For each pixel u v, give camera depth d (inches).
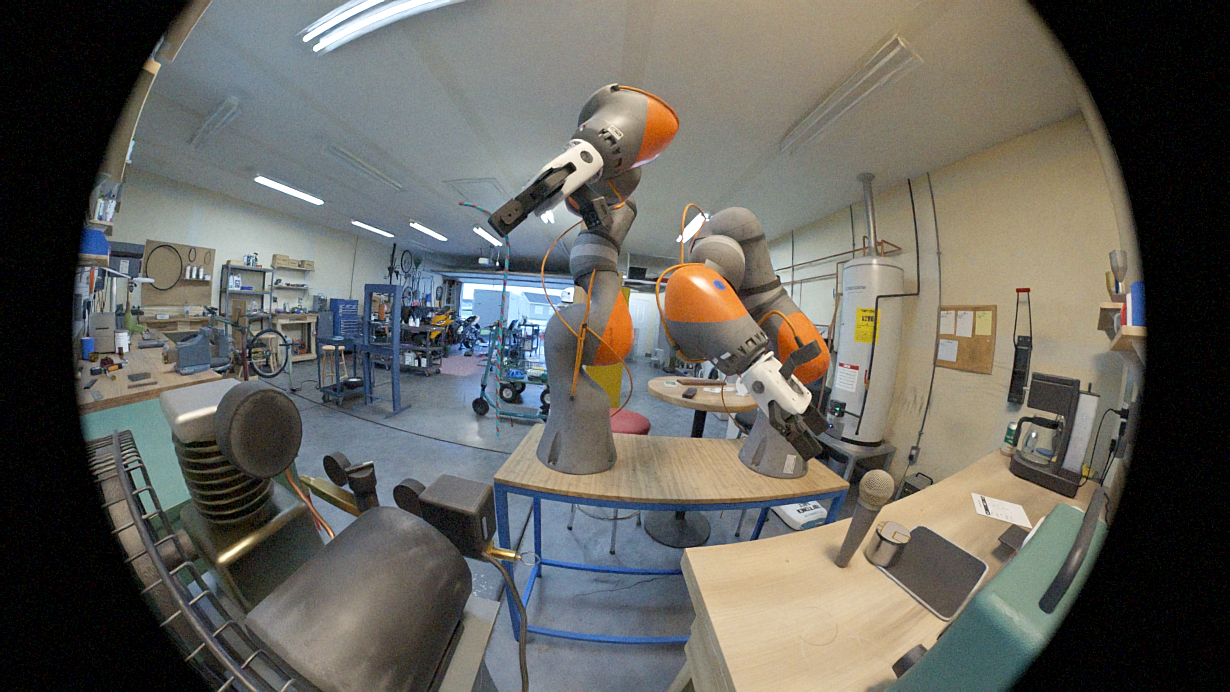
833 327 95.01
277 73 20.78
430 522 10.21
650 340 386.66
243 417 3.80
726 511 62.82
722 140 69.49
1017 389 21.35
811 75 35.79
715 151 76.11
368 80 38.62
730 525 56.84
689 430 123.44
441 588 6.15
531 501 62.85
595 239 28.41
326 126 49.43
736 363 15.80
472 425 103.15
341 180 87.73
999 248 26.30
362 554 5.13
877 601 6.20
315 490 10.79
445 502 10.39
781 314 15.16
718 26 31.38
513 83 51.81
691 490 24.19
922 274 53.77
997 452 13.94
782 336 26.11
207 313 54.62
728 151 74.51
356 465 11.22
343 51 26.48
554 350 27.16
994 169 22.07
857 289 63.17
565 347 26.80
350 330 175.54
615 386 135.33
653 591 37.96
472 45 37.45
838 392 68.18
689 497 22.99
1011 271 23.54
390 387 126.78
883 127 39.89
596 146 13.68
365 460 60.24
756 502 22.65
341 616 2.93
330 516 35.49
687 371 248.96
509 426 108.67
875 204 70.72
